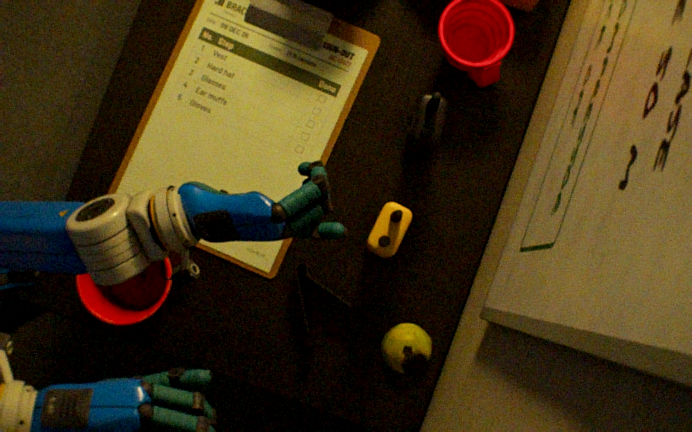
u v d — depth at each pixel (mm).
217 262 1284
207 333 1278
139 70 1296
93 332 2170
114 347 2169
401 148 1293
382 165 1292
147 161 1286
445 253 1286
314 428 2162
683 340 411
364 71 1295
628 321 500
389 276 1284
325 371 1277
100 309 1200
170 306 1280
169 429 847
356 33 1298
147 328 1278
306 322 1245
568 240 721
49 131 2194
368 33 1298
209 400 2164
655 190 536
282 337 1279
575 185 767
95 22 2208
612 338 519
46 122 2195
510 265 946
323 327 1280
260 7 1285
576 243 690
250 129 1289
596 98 807
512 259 947
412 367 1260
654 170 553
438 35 1226
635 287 510
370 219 1288
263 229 987
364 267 1285
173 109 1290
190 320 1279
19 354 2166
